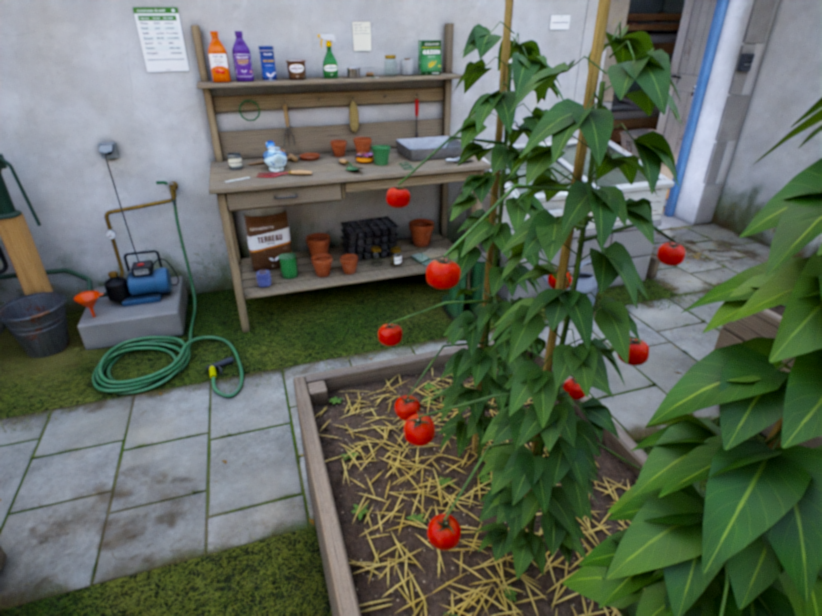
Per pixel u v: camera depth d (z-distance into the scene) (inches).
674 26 262.71
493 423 38.44
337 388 69.42
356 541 49.35
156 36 104.28
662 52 23.82
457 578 45.42
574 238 123.34
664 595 18.52
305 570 65.74
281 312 123.54
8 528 71.35
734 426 15.56
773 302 14.71
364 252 129.82
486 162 115.58
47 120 105.37
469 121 40.33
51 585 64.13
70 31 99.88
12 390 97.86
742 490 15.52
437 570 46.64
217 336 113.98
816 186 14.67
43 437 86.87
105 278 123.44
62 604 62.04
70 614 61.00
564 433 33.96
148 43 104.41
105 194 115.00
